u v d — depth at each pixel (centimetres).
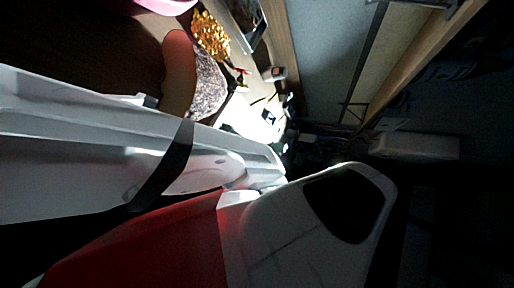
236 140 12.6
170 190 7.9
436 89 49.6
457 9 20.2
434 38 24.5
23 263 63.6
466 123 63.2
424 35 29.4
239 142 12.6
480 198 127.6
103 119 5.7
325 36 42.1
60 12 14.4
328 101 77.5
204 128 10.7
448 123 66.8
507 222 105.4
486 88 44.0
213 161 7.0
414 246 161.6
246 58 39.7
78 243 77.7
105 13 16.8
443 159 74.0
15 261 61.6
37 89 5.0
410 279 152.5
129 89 20.6
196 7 24.9
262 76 48.5
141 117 7.2
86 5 15.5
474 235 122.4
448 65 33.9
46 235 66.9
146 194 5.4
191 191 9.2
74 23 15.2
